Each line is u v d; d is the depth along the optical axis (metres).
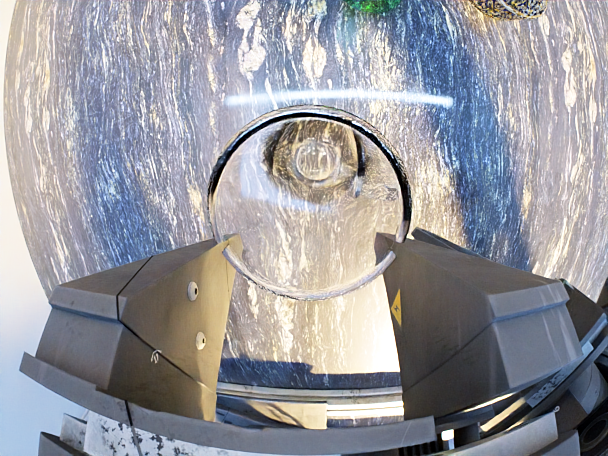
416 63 0.206
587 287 0.280
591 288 0.281
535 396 0.078
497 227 0.255
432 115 0.222
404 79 0.212
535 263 0.269
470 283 0.053
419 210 0.255
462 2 0.176
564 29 0.160
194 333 0.077
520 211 0.247
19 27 0.171
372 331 0.311
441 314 0.065
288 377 0.350
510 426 0.083
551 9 0.154
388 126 0.229
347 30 0.200
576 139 0.209
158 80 0.221
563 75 0.184
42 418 0.242
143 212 0.271
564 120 0.204
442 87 0.211
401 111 0.223
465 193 0.245
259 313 0.309
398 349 0.098
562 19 0.156
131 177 0.258
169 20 0.197
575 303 0.086
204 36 0.205
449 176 0.241
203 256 0.090
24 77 0.207
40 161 0.254
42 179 0.263
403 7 0.186
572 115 0.199
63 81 0.216
